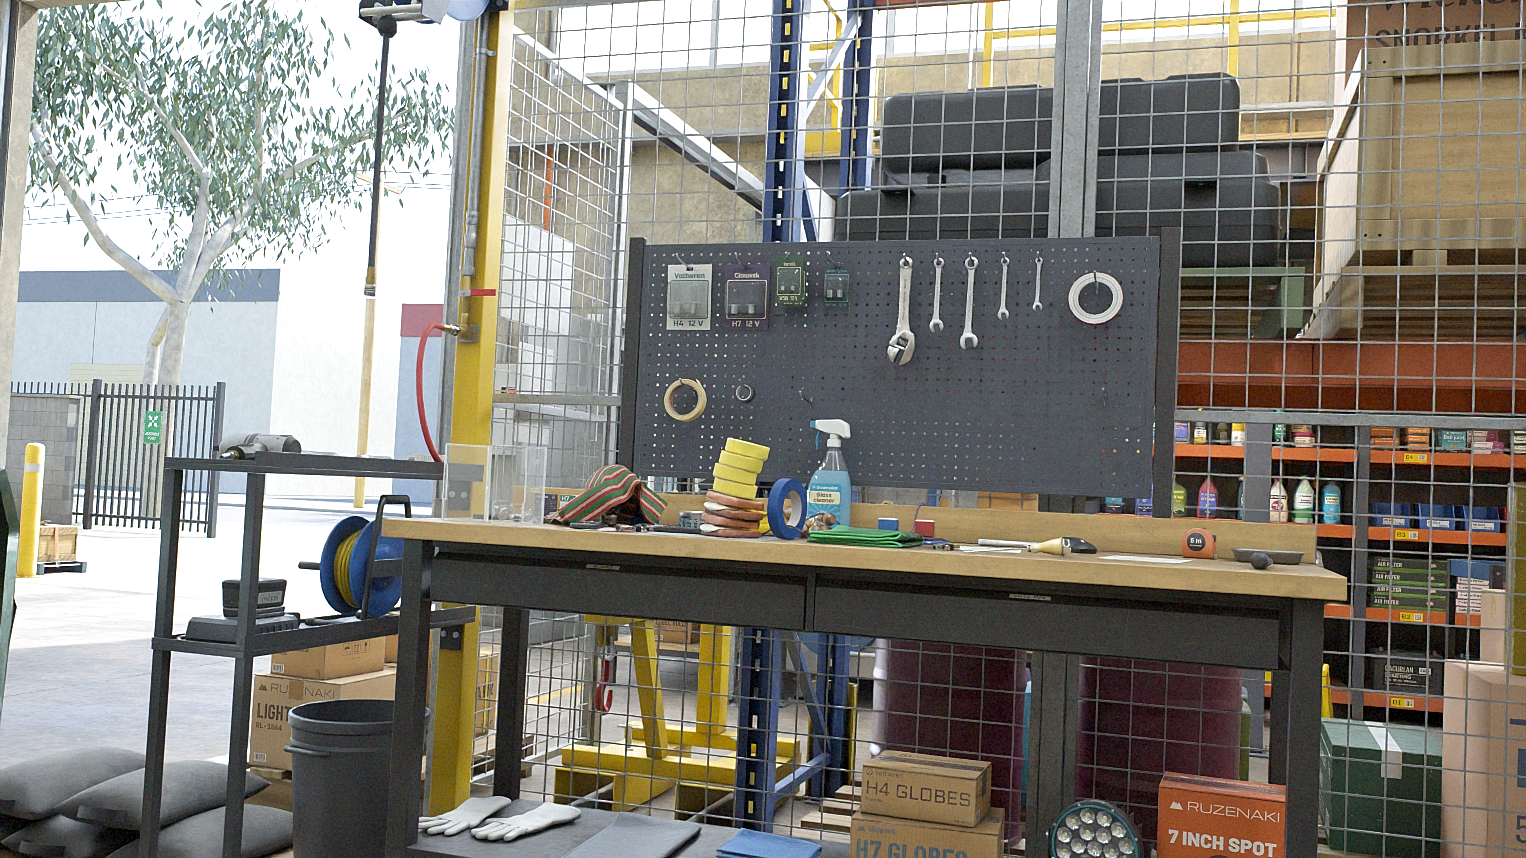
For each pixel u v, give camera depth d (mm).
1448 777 3111
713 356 3134
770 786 3399
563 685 6243
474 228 3331
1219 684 3022
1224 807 2458
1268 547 2715
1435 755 3244
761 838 2759
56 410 17576
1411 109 2922
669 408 3082
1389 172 2790
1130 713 2895
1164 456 2791
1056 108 3015
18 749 4343
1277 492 6536
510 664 3181
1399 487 6880
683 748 4280
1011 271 2918
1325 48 7122
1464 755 2682
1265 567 2300
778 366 3080
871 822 2608
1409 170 2775
